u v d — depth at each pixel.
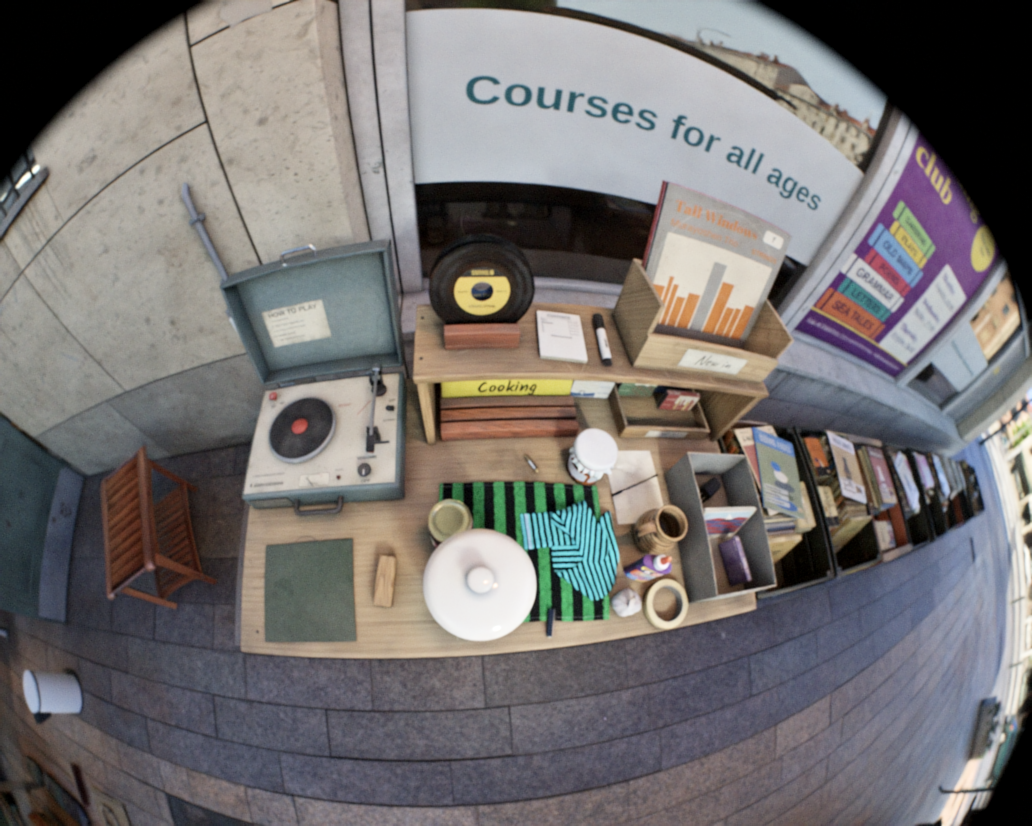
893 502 0.915
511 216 1.413
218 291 0.790
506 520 0.754
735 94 0.311
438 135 0.630
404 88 0.442
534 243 1.323
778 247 0.411
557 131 0.618
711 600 0.714
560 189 1.592
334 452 0.710
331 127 0.431
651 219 1.540
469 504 0.763
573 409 0.810
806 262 0.858
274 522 0.739
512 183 1.589
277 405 0.746
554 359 0.603
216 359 1.060
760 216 0.744
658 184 0.748
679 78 0.339
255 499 0.685
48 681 0.844
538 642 0.682
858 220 0.489
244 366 1.136
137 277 0.599
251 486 0.681
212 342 0.977
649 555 0.638
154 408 1.201
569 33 0.274
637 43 0.257
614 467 0.808
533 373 0.592
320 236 0.724
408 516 0.755
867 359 1.285
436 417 0.834
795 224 0.708
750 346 0.618
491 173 0.771
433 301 0.536
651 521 0.655
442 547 0.520
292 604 0.681
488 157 0.715
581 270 1.266
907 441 1.743
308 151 0.474
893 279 0.657
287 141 0.428
